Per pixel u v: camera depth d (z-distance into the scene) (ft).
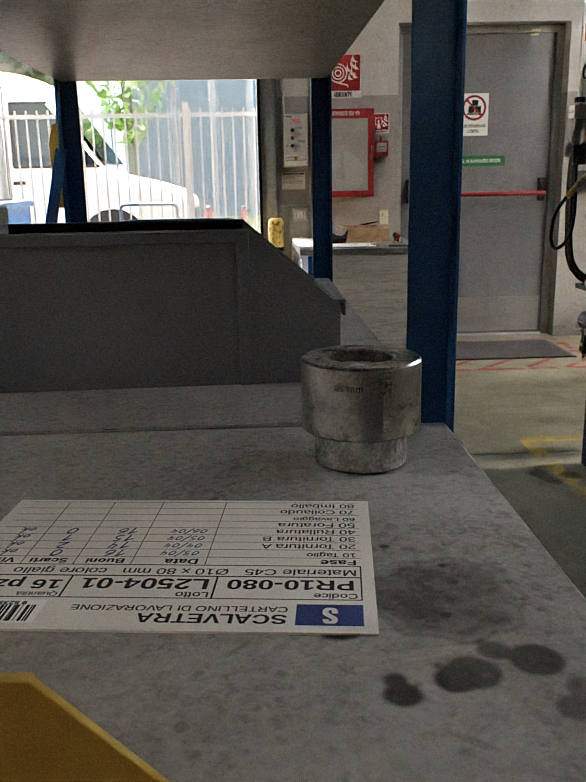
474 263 19.672
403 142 18.921
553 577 1.302
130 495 1.677
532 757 0.901
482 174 19.176
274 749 0.921
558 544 8.613
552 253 19.555
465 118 18.853
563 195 18.911
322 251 5.283
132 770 0.654
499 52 18.543
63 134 5.040
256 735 0.945
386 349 1.864
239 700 1.009
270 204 18.183
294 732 0.949
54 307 2.470
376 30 17.872
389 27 17.869
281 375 2.578
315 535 1.462
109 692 1.030
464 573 1.320
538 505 9.637
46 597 1.262
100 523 1.532
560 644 1.116
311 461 1.858
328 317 2.545
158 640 1.144
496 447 11.722
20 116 27.484
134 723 0.970
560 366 16.594
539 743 0.923
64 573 1.338
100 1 2.796
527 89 18.764
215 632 1.158
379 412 1.701
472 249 19.589
